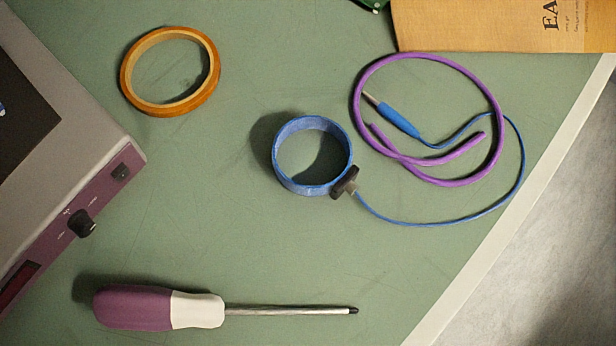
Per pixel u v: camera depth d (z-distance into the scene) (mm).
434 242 396
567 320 1247
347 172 390
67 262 378
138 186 402
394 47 455
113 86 433
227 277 381
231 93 433
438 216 403
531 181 418
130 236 388
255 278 382
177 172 408
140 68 440
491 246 398
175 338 363
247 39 453
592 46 458
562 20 448
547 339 1229
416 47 451
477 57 456
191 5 465
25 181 336
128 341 360
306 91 436
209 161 412
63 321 361
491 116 436
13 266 318
